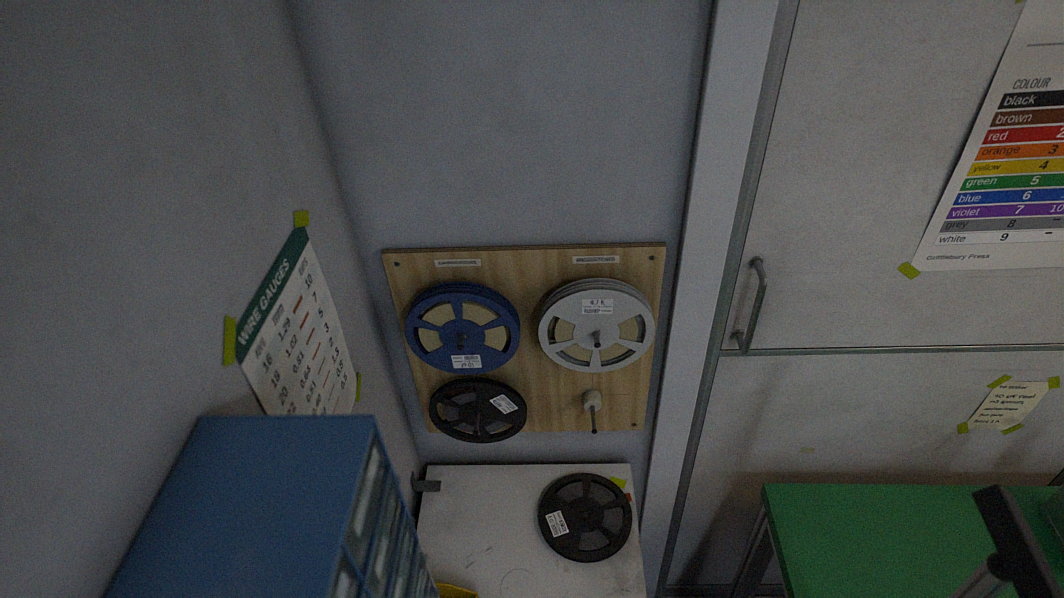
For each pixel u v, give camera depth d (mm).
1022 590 539
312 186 738
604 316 895
